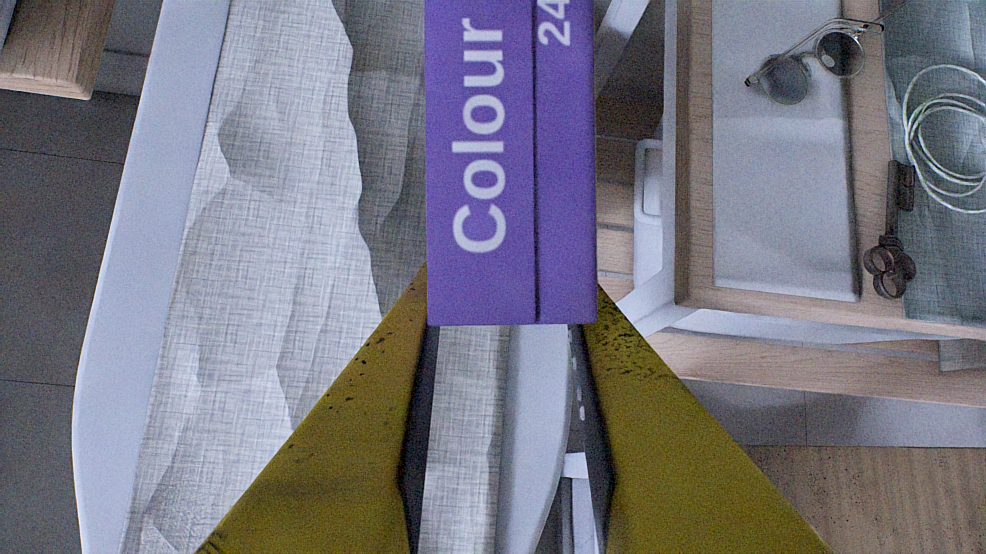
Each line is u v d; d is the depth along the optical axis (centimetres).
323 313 45.6
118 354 43.4
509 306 13.6
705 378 116.4
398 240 47.6
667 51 76.6
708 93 60.5
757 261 56.9
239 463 42.6
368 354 15.7
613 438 13.1
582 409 15.7
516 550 43.9
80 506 41.1
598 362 15.3
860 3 65.5
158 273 45.0
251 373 44.0
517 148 13.6
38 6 58.8
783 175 59.3
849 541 61.4
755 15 63.1
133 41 124.8
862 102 62.7
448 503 43.7
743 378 117.4
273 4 50.8
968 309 58.6
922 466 64.2
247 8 50.4
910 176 60.5
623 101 127.6
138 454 42.0
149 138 47.1
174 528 41.1
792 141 60.3
